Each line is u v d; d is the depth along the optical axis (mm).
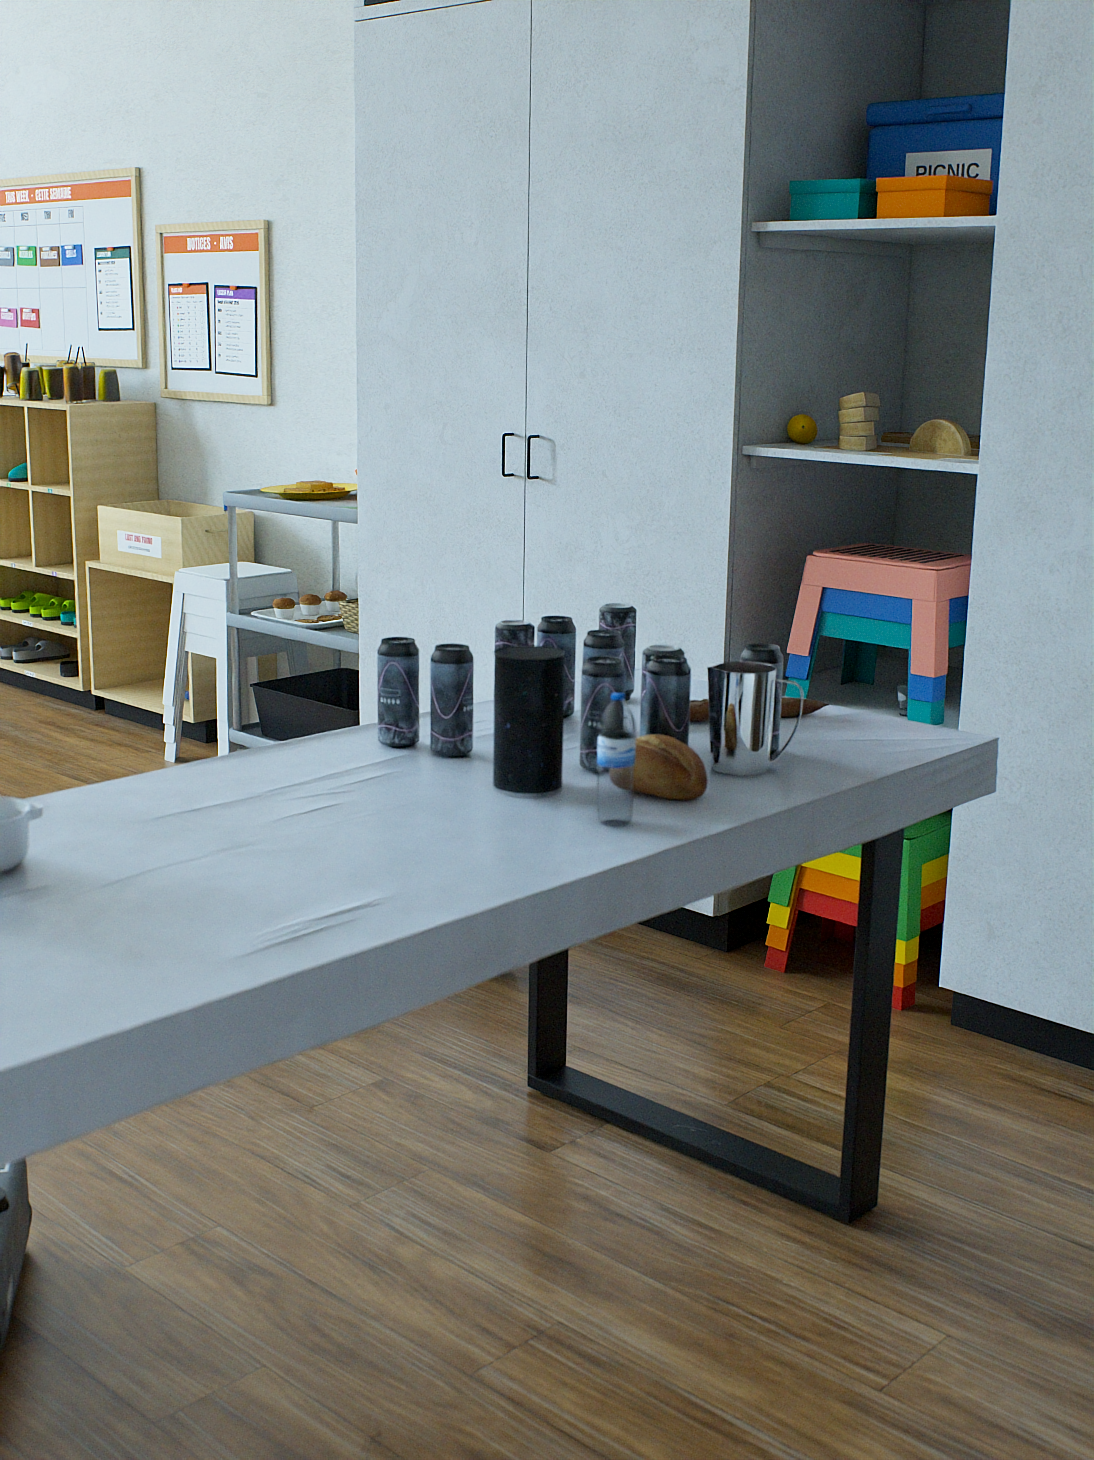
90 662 6086
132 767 5445
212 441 5971
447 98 4015
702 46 3498
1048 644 3189
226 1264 2610
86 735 5845
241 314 5719
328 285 5418
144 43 5870
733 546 3681
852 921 3687
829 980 3778
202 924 1889
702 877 2249
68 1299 2508
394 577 4423
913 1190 2866
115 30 5972
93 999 1678
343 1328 2449
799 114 3581
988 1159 2976
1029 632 3212
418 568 4354
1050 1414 2275
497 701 2398
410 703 2651
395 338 4273
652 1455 2184
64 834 2204
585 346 3849
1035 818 3268
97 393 6416
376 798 2391
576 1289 2559
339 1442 2199
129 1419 2236
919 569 3452
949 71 3846
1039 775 3247
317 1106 3139
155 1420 2235
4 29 6454
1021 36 3027
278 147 5475
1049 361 3095
